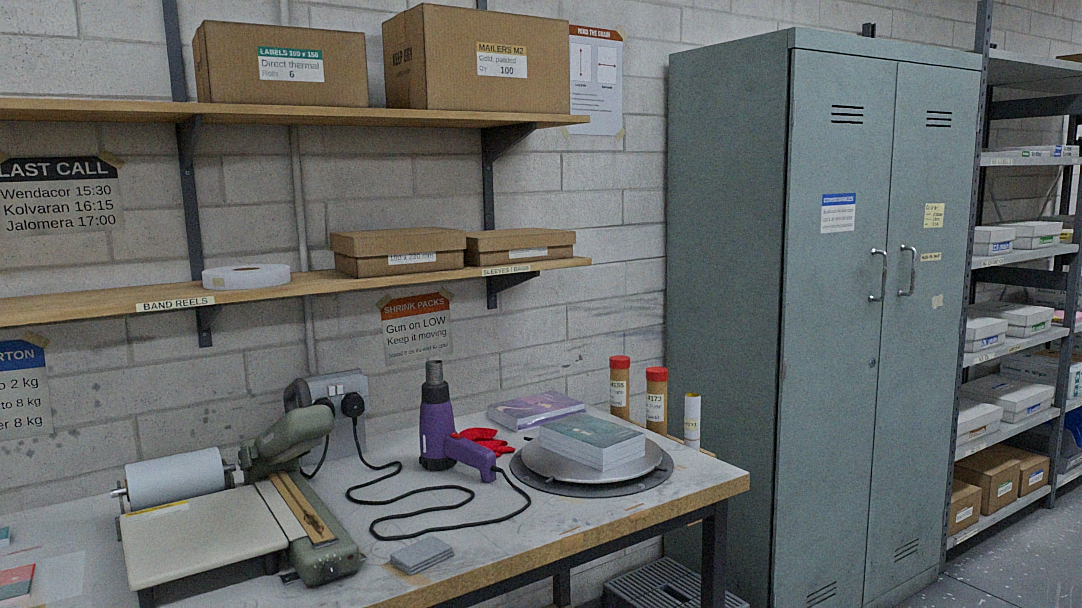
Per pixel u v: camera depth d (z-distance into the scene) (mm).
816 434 2066
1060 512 3086
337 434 1636
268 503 1290
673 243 2239
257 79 1352
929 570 2554
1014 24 3291
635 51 2130
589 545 1299
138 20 1442
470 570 1166
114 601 1094
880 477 2287
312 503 1295
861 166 2005
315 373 1709
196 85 1474
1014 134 3430
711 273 2118
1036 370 3241
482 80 1597
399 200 1797
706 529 1551
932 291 2301
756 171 1936
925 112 2140
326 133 1677
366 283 1505
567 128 2036
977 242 2591
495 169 1931
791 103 1820
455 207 1883
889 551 2383
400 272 1571
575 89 2032
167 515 1251
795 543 2085
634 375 2309
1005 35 3263
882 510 2322
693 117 2106
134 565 1087
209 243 1572
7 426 1415
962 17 3049
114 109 1218
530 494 1438
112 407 1514
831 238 1976
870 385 2182
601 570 2351
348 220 1734
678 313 2257
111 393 1509
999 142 3363
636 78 2148
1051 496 3110
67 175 1412
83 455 1496
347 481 1518
